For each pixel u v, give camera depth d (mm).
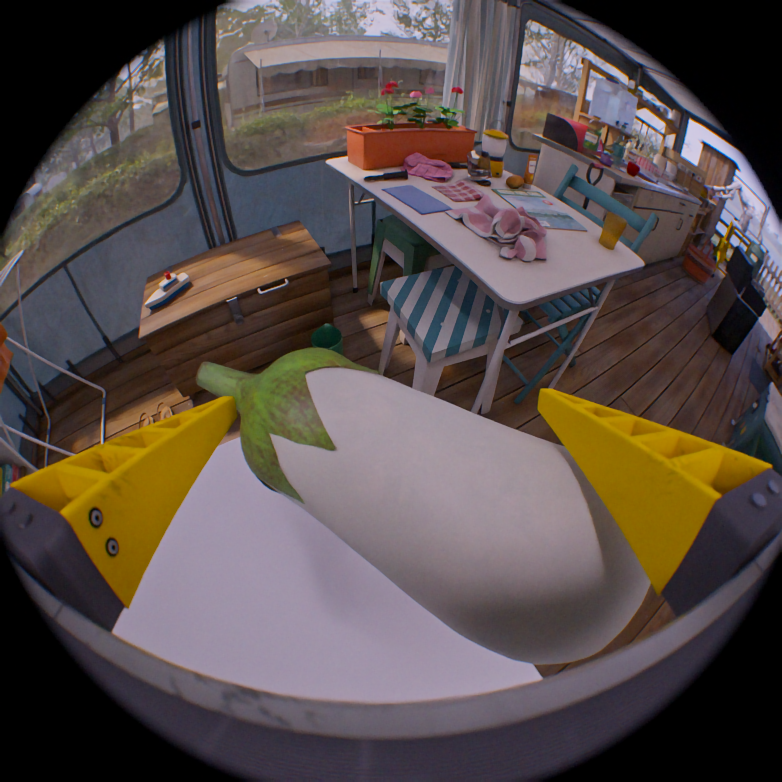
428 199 871
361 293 1711
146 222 997
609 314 1753
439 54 3442
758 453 895
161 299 980
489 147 984
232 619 234
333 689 203
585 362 1500
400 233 1196
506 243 729
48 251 1711
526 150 1602
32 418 1036
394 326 1121
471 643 235
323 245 1591
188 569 257
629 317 1761
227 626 229
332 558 282
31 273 1793
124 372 1362
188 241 1186
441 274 1066
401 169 1048
